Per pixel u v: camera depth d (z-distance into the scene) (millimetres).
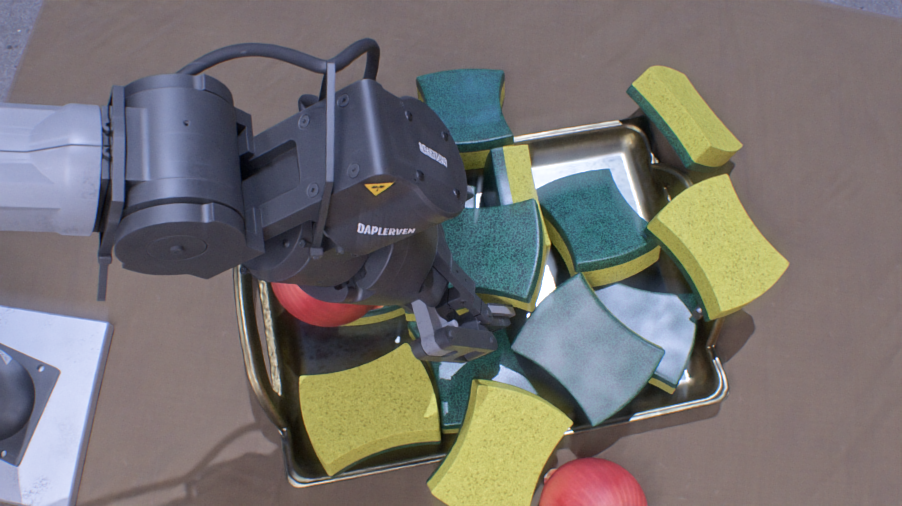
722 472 660
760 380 685
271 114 763
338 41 789
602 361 626
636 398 673
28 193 349
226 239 386
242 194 432
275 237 444
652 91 708
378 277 482
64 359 672
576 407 672
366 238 425
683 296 663
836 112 771
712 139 693
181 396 678
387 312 677
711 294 629
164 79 385
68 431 652
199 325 698
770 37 797
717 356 673
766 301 708
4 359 614
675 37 795
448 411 643
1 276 710
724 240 639
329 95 385
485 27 795
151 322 698
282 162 422
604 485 588
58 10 804
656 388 677
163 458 661
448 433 664
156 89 379
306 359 684
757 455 665
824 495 653
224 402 677
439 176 421
